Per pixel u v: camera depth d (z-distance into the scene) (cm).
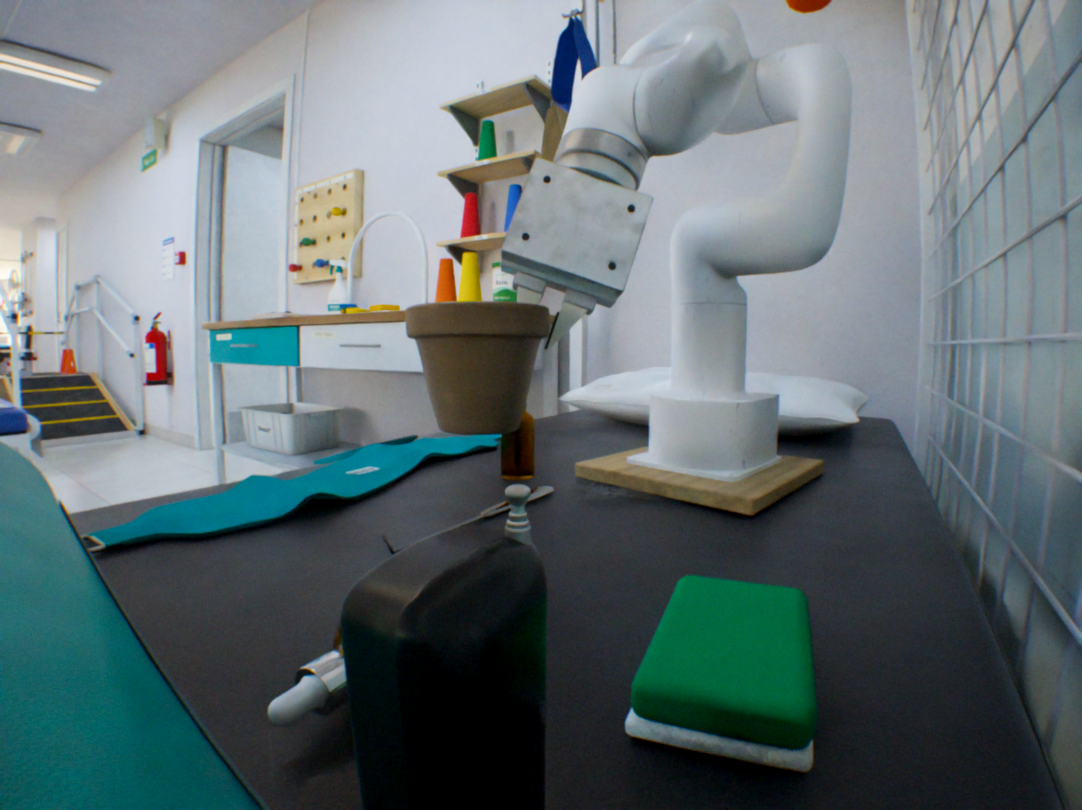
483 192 190.2
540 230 40.9
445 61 196.9
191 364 321.9
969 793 13.7
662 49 44.7
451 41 194.9
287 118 252.9
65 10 212.9
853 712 18.5
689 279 53.7
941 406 119.8
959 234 76.7
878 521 40.8
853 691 19.8
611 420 101.8
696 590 24.8
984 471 79.0
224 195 324.2
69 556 17.1
